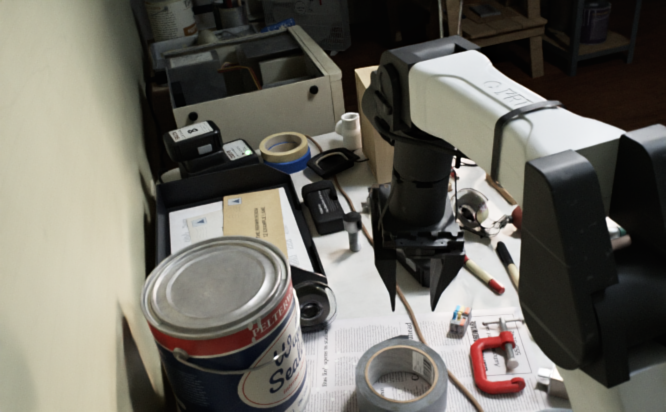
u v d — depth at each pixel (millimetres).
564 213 326
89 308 558
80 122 738
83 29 953
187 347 634
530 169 337
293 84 1414
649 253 356
